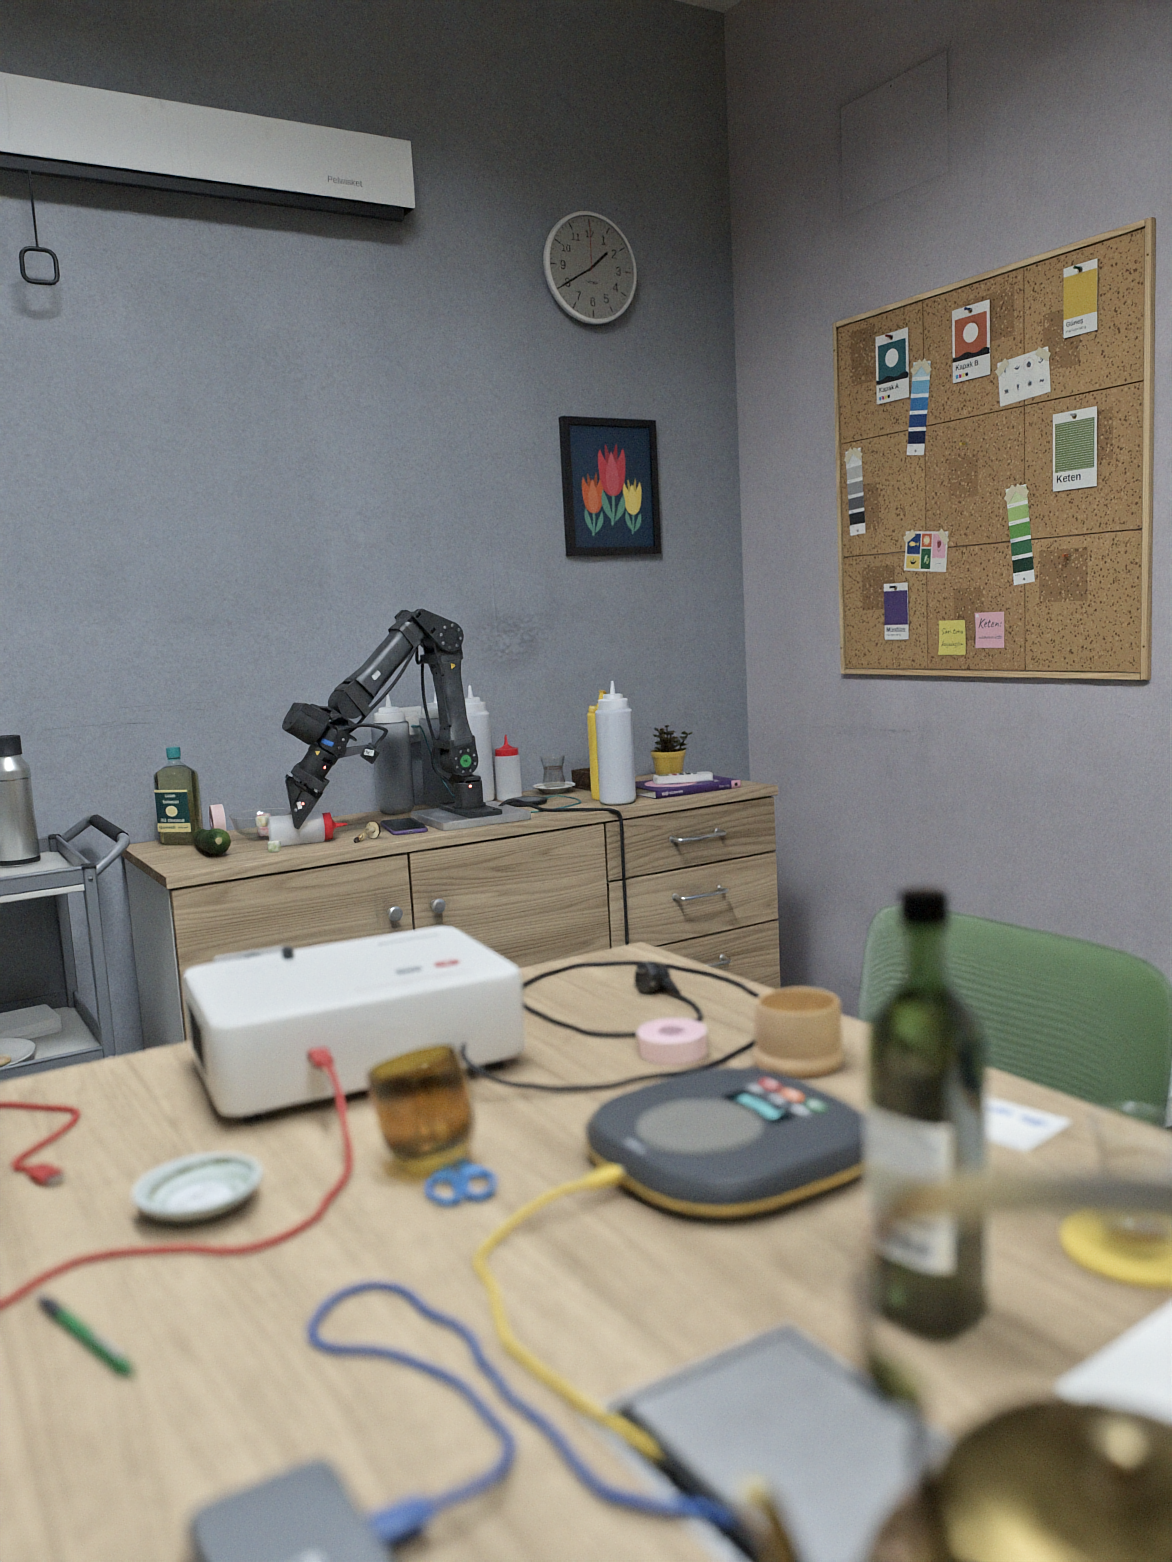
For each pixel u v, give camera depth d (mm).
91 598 2468
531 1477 634
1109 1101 1254
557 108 2913
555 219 2936
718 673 3313
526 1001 1422
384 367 2746
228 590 2609
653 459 3119
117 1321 799
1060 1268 804
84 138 2313
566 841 2600
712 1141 942
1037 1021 1328
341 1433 677
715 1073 1082
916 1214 395
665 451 3160
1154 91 2184
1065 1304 764
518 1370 725
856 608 2955
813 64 2887
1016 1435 432
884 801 2965
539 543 2991
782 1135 949
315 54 2605
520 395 2929
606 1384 708
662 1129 968
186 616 2568
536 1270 835
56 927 2489
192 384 2533
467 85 2789
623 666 3151
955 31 2533
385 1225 909
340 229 2666
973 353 2568
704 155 3142
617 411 3074
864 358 2839
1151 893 2373
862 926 3082
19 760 2282
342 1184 967
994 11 2448
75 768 2481
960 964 1418
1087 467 2368
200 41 2482
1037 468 2470
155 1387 727
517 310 2905
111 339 2445
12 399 2362
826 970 3219
